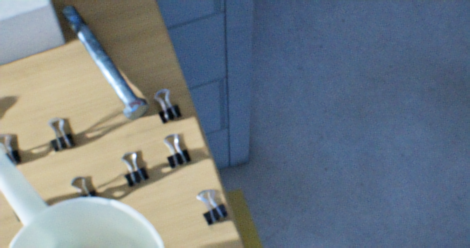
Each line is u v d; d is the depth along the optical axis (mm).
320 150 1727
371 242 1651
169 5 1104
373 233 1658
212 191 722
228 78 1347
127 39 806
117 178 751
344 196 1688
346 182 1700
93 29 810
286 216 1673
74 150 762
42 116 775
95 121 773
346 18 1848
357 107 1764
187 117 774
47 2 736
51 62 797
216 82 1352
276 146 1731
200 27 1181
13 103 780
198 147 763
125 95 765
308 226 1665
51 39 786
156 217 737
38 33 770
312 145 1732
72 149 762
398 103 1768
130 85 787
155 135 767
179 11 1125
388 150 1727
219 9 1155
